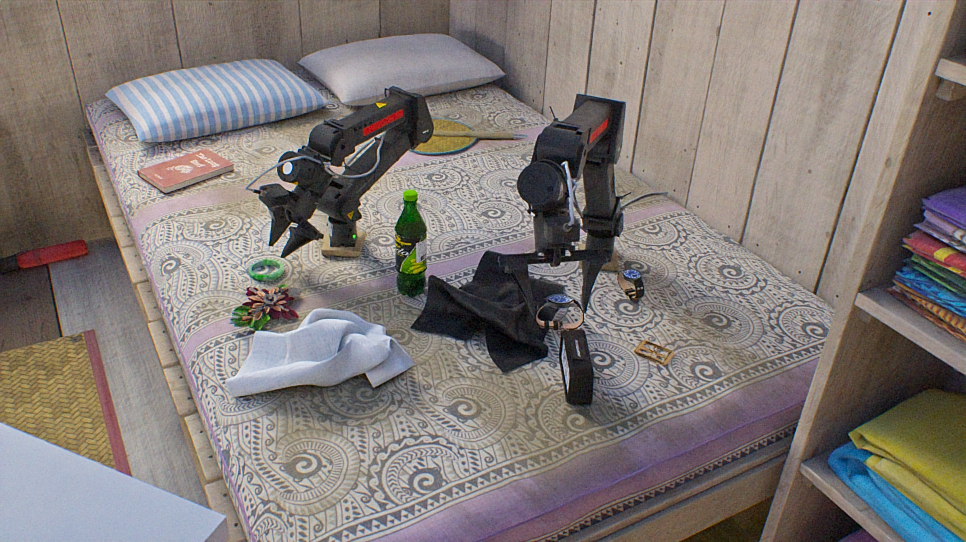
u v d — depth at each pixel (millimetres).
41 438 2027
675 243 1881
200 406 1445
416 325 1580
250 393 1386
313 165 1617
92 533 747
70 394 2163
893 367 1416
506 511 1232
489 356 1515
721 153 1953
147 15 2527
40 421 2076
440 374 1463
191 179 2032
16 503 773
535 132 2384
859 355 1331
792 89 1726
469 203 2011
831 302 1767
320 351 1428
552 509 1258
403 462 1287
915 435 1303
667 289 1717
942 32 1021
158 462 1977
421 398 1409
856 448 1365
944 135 1133
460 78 2590
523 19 2580
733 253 1847
